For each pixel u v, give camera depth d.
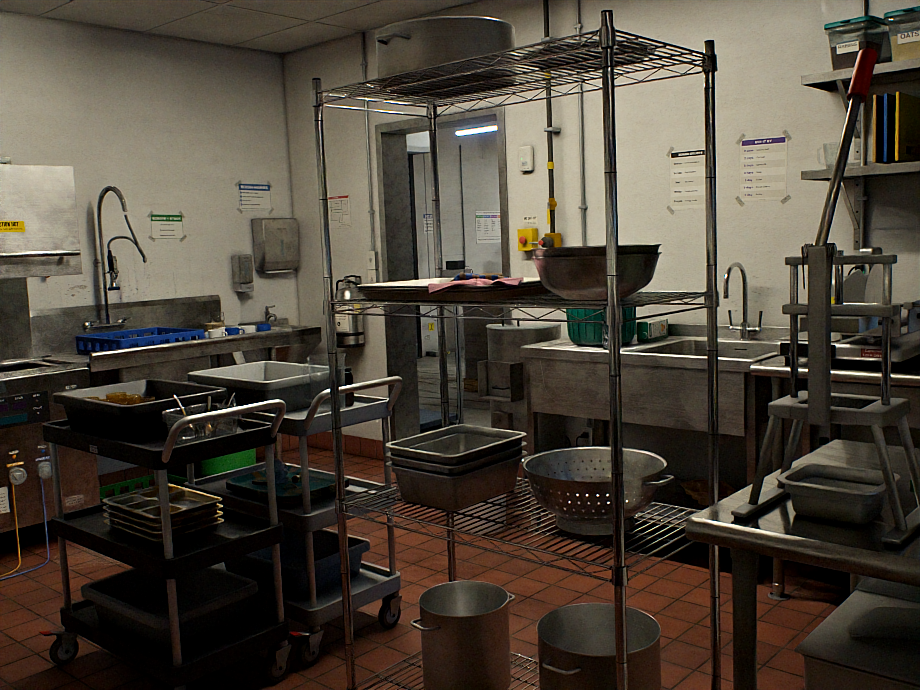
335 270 6.002
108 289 5.092
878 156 3.428
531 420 4.245
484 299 2.147
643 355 3.781
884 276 1.486
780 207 3.979
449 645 2.400
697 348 4.204
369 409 3.168
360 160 5.724
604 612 2.352
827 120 3.805
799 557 1.457
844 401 1.570
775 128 3.954
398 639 3.224
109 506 3.042
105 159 5.223
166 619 2.750
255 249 5.987
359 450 6.037
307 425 2.952
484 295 2.138
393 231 5.679
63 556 3.110
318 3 4.875
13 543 4.495
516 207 4.944
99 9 4.812
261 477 3.499
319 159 2.358
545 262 2.026
